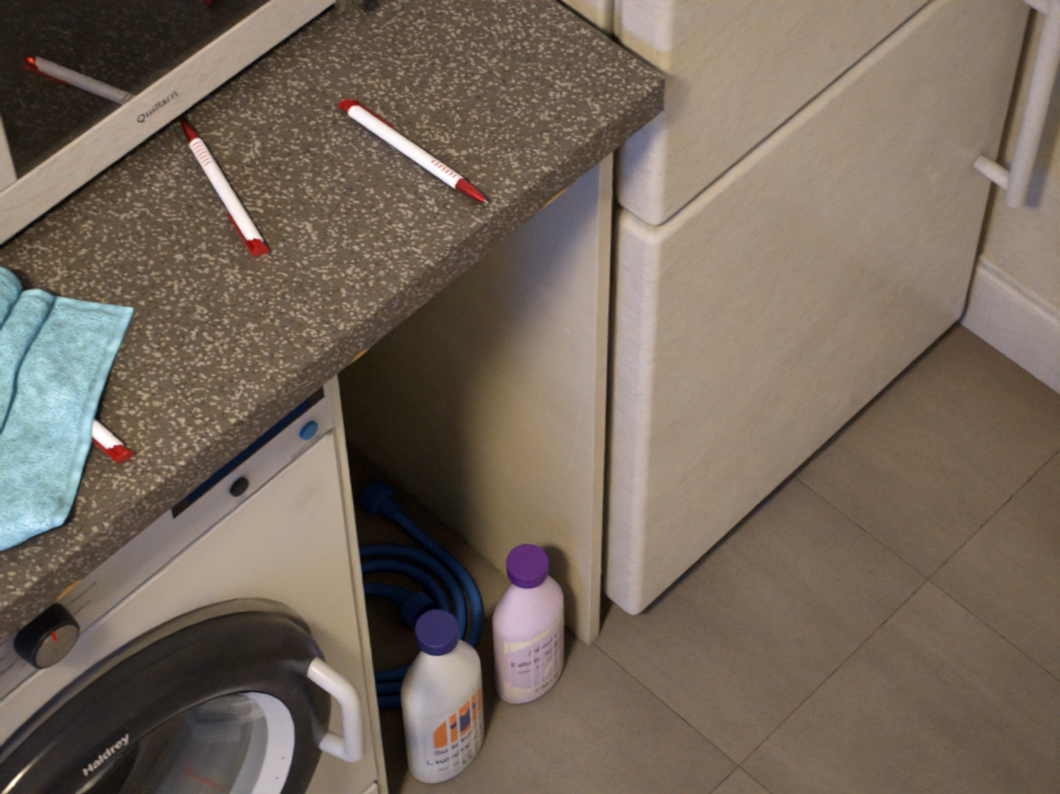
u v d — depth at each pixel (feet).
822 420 8.781
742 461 8.416
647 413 7.559
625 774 8.373
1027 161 8.178
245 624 6.428
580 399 7.509
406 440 8.721
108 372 5.654
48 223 5.927
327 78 6.184
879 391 9.074
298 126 6.095
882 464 9.077
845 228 7.863
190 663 6.239
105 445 5.533
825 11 6.804
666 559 8.426
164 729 7.546
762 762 8.395
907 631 8.678
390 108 6.126
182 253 5.872
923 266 8.620
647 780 8.360
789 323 7.986
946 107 7.898
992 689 8.545
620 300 7.201
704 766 8.388
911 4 7.213
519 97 6.143
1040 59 7.801
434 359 8.118
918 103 7.702
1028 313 9.082
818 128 7.239
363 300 5.788
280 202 5.958
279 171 6.014
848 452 9.108
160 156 6.044
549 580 8.126
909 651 8.633
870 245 8.116
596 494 7.892
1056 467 9.064
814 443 8.862
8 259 5.866
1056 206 8.663
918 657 8.619
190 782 7.221
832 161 7.463
